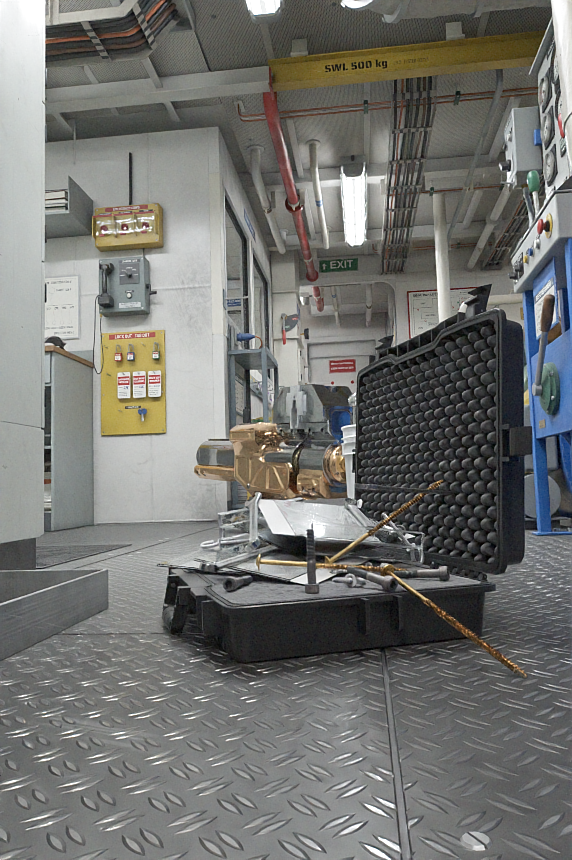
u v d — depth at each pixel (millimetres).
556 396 1763
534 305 1959
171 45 3050
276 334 5443
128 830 340
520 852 309
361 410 1169
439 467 883
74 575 992
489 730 461
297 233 4895
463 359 852
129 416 3455
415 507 953
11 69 1423
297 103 3545
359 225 4702
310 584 702
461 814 346
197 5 2803
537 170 2148
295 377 5394
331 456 2221
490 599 963
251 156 3988
